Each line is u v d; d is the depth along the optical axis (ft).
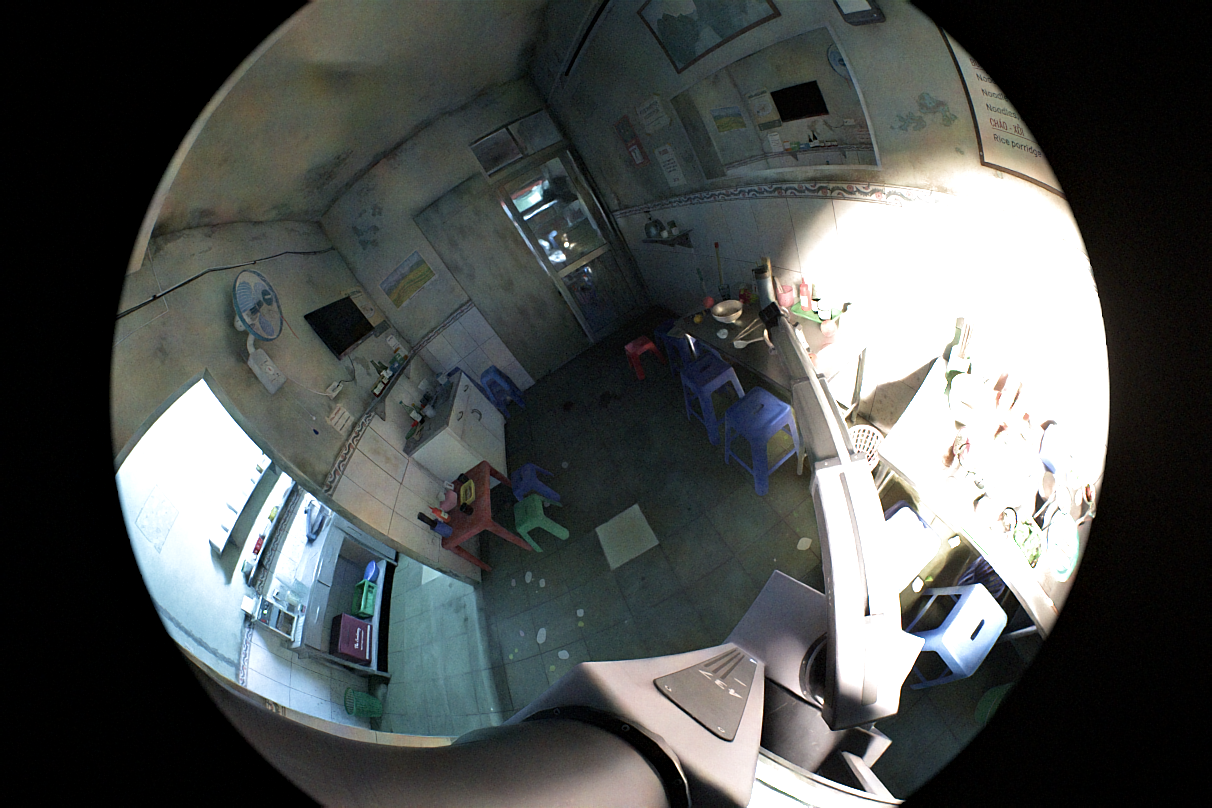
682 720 0.195
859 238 2.481
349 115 2.557
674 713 0.207
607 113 4.844
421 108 4.290
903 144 1.082
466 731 2.724
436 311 8.782
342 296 5.966
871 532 0.881
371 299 7.553
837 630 0.703
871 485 1.018
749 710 0.294
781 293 4.058
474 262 8.587
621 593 4.275
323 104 1.634
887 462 1.934
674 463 5.781
